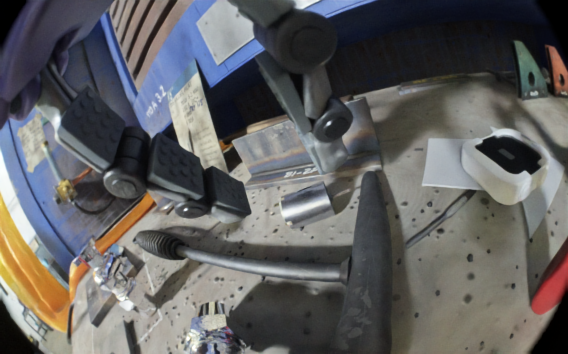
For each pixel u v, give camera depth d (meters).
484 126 0.104
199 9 0.197
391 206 0.103
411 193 0.102
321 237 0.109
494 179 0.051
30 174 0.184
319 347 0.053
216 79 0.267
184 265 0.137
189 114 0.313
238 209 0.072
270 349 0.058
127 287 0.085
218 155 0.300
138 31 0.312
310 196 0.112
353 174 0.148
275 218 0.146
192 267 0.131
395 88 0.336
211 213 0.066
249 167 0.224
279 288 0.089
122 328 0.074
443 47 0.344
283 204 0.116
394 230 0.087
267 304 0.082
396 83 0.504
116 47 0.360
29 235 1.114
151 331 0.077
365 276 0.058
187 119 0.323
